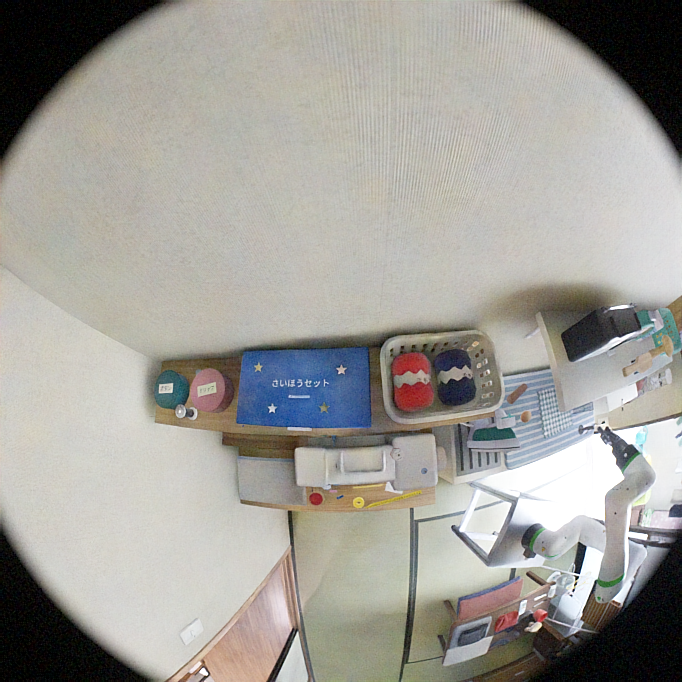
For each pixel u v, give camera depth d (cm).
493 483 125.2
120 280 20.5
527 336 43.7
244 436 73.7
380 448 57.4
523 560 57.6
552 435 65.9
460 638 48.9
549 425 66.9
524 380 76.4
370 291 28.6
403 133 10.6
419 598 95.1
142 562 24.7
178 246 18.3
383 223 18.5
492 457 69.4
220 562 53.4
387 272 25.1
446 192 14.9
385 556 114.8
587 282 23.1
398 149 11.8
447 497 127.1
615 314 19.7
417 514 125.2
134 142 7.4
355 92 8.0
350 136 11.0
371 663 61.9
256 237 19.1
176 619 20.5
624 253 14.7
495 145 10.0
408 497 74.7
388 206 16.7
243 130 9.7
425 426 40.3
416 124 9.8
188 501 51.7
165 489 44.2
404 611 90.8
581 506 95.9
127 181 10.0
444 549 111.2
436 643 66.8
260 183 13.9
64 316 22.7
